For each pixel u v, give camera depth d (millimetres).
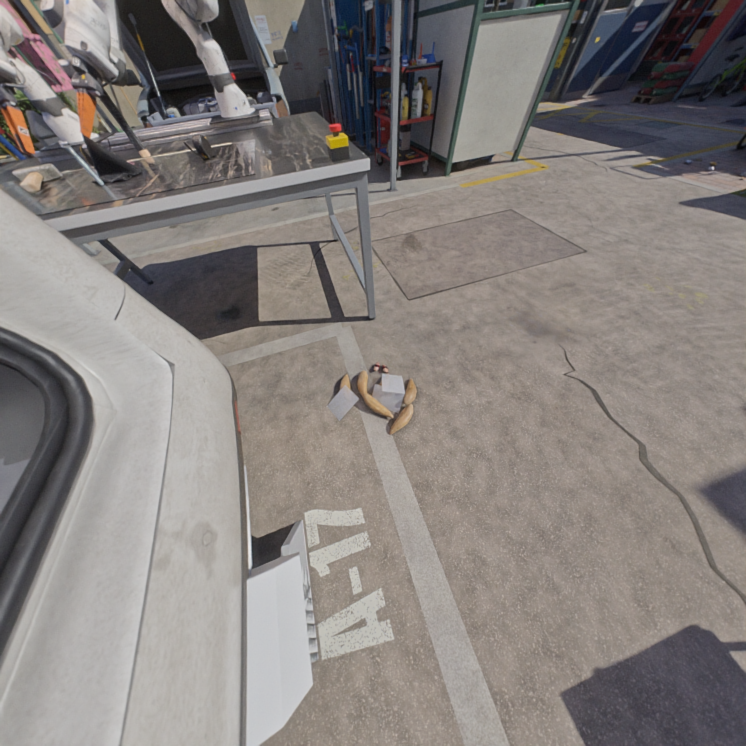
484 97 2271
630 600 669
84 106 699
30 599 253
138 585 274
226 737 309
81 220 655
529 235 1849
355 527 822
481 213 2134
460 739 560
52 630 249
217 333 1469
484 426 994
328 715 595
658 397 1008
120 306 423
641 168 2438
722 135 2822
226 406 612
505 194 2332
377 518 833
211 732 288
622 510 791
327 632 679
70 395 336
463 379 1136
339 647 660
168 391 435
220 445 505
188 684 280
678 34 4618
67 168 996
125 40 1929
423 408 1064
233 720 329
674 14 4594
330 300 1572
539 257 1667
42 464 284
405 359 1234
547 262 1625
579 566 719
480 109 2340
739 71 3663
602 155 2749
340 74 3492
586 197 2155
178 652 281
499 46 2015
